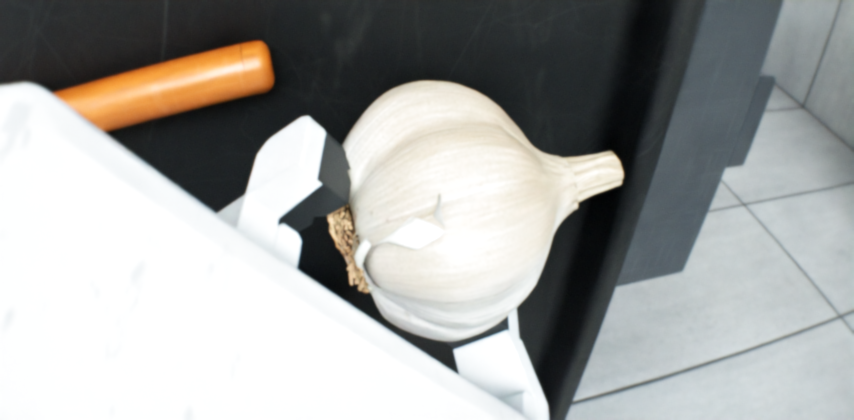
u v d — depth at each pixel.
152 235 0.078
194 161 0.162
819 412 0.523
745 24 0.279
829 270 0.675
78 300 0.065
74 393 0.060
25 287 0.060
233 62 0.136
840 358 0.573
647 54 0.165
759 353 0.580
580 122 0.191
